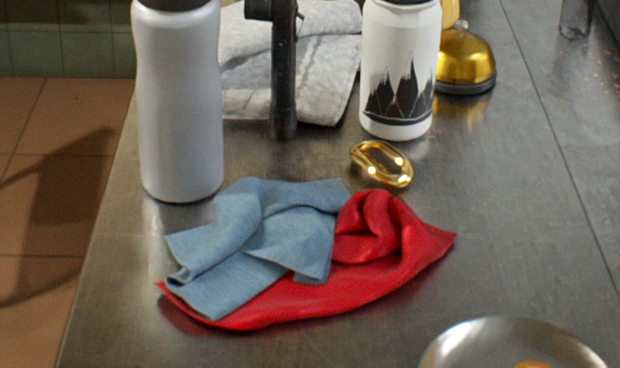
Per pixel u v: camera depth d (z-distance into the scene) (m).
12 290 2.158
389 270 0.812
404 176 0.914
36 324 2.068
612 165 1.018
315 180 0.928
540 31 1.284
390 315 0.771
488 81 1.076
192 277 0.780
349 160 0.958
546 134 1.005
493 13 1.250
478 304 0.784
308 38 1.096
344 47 1.105
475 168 0.950
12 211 2.405
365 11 0.953
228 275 0.795
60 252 2.276
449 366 0.716
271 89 0.971
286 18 0.929
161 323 0.758
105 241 0.842
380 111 0.973
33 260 2.248
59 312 2.102
